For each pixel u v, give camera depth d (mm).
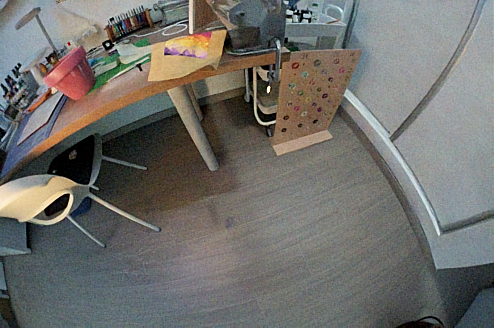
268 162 1046
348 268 725
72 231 825
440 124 510
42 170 726
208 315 638
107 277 700
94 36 535
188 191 974
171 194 967
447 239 509
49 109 325
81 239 804
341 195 925
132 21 530
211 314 641
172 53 304
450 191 519
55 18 293
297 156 1059
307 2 759
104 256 766
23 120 363
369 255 744
